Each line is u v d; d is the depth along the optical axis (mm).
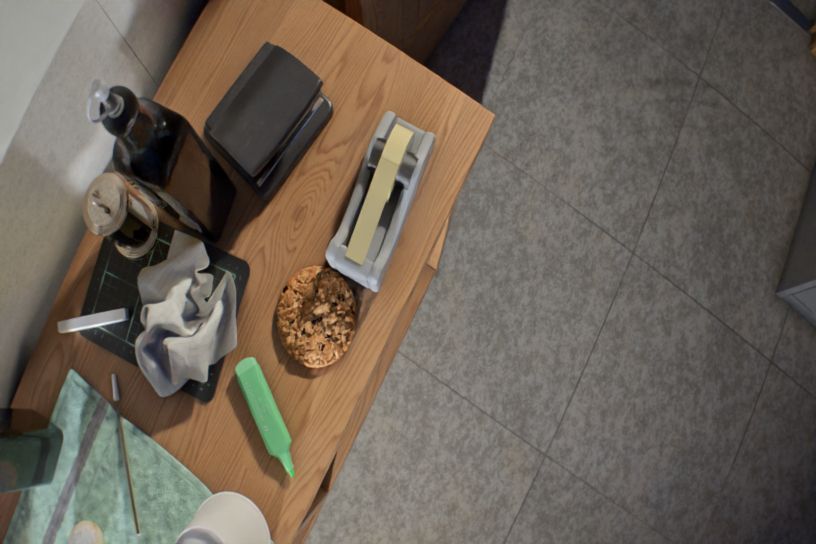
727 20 1714
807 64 1708
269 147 673
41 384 708
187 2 757
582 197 1637
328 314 710
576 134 1657
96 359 714
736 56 1701
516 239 1620
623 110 1669
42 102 578
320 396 716
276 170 729
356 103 757
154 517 689
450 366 1580
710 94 1683
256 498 700
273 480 703
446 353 1583
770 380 1591
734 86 1689
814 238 1504
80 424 700
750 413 1579
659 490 1552
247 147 677
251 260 732
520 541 1532
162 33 737
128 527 687
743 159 1663
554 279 1611
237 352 719
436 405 1568
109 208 627
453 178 749
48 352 713
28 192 615
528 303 1602
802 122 1684
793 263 1575
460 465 1551
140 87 745
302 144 733
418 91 760
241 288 726
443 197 746
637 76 1682
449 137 754
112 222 631
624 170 1649
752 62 1701
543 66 1678
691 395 1582
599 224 1630
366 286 721
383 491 1540
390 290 732
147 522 688
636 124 1665
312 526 1441
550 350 1589
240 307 726
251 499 700
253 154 674
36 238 662
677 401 1580
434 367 1578
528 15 1695
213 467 703
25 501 686
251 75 719
